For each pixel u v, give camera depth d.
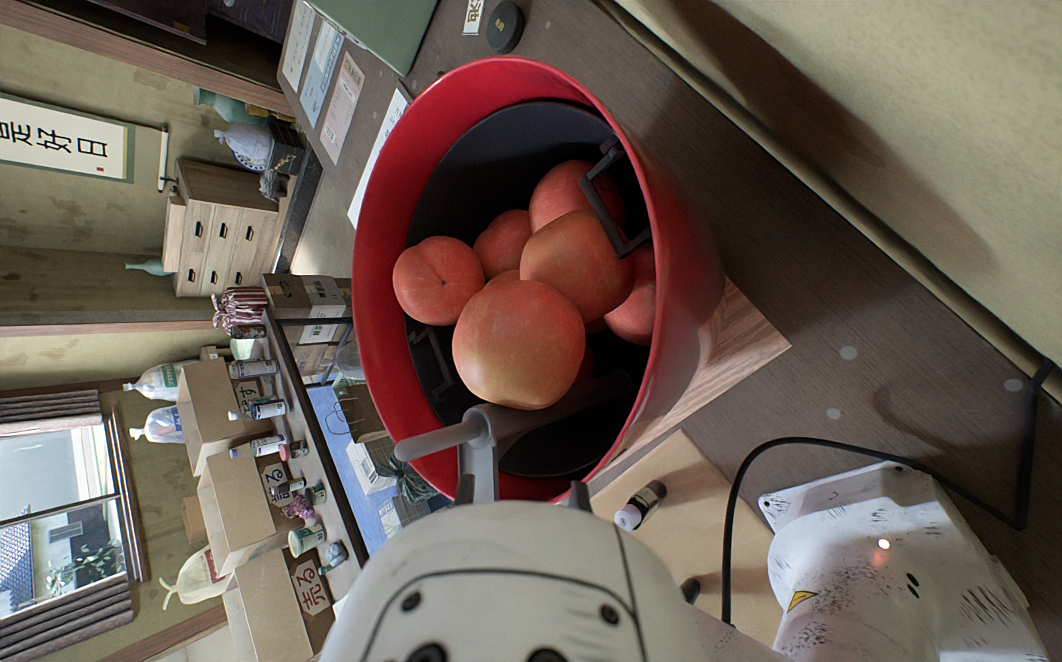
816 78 0.173
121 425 2.864
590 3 0.501
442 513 0.090
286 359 1.728
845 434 0.371
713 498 0.451
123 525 2.596
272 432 1.874
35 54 2.012
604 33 0.492
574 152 0.360
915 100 0.122
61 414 2.668
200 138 2.648
